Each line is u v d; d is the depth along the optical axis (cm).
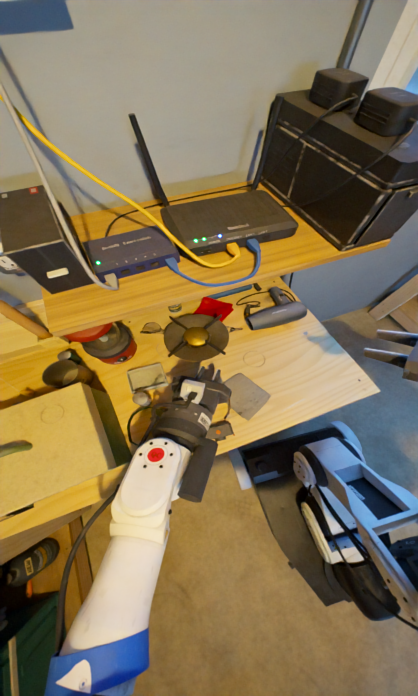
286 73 37.2
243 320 77.3
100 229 43.6
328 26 34.0
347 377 67.3
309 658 93.8
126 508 29.5
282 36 33.3
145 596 25.5
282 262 39.0
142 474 32.8
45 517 51.8
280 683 90.8
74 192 42.2
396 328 170.2
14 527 50.9
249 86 37.1
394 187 29.5
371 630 97.4
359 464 72.7
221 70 34.3
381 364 156.4
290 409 63.0
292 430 136.3
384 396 145.7
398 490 62.3
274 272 38.0
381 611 76.8
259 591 103.4
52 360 70.6
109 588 25.1
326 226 40.0
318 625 98.2
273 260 39.2
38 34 26.6
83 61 29.4
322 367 68.9
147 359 70.6
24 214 31.1
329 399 64.2
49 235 29.0
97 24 27.3
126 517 29.2
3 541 71.2
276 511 104.4
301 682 90.8
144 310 35.3
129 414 62.6
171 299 35.3
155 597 102.7
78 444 45.0
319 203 39.2
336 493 72.1
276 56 35.0
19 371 68.9
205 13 29.2
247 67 35.0
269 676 91.6
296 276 98.5
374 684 90.5
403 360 38.9
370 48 37.9
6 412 48.1
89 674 20.5
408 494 60.9
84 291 36.1
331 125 31.9
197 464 37.3
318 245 41.0
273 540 111.9
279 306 72.5
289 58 35.7
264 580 105.1
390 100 27.5
